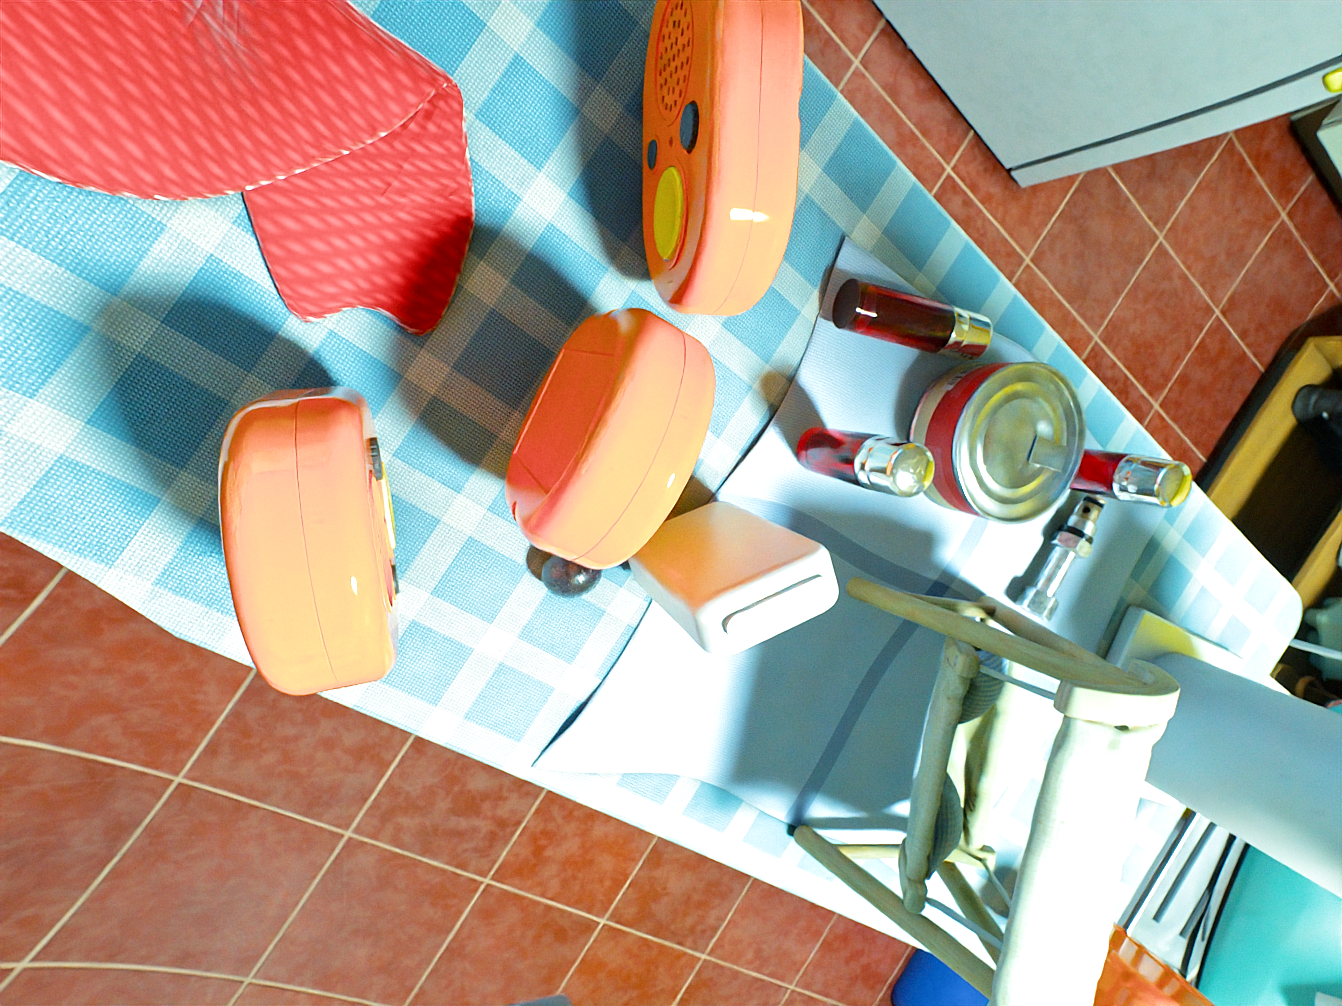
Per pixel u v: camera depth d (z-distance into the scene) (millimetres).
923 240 398
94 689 1056
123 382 282
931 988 1703
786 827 443
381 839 1247
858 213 381
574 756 381
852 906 476
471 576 344
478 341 325
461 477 333
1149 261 1625
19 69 258
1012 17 1132
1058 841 290
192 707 1103
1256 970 603
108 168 267
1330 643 1511
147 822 1116
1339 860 402
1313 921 587
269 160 277
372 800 1230
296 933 1227
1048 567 462
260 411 214
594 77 322
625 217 338
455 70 302
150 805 1111
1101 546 494
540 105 316
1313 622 1526
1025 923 295
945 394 400
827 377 392
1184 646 527
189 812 1131
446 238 309
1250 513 1803
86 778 1076
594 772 386
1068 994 313
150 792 1107
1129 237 1590
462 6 299
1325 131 1592
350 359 308
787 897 1603
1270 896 604
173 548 298
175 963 1171
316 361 304
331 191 291
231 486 197
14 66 257
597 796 391
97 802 1087
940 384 410
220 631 310
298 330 299
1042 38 1133
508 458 339
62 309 273
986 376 386
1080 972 312
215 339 290
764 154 262
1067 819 291
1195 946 633
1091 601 500
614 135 329
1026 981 300
